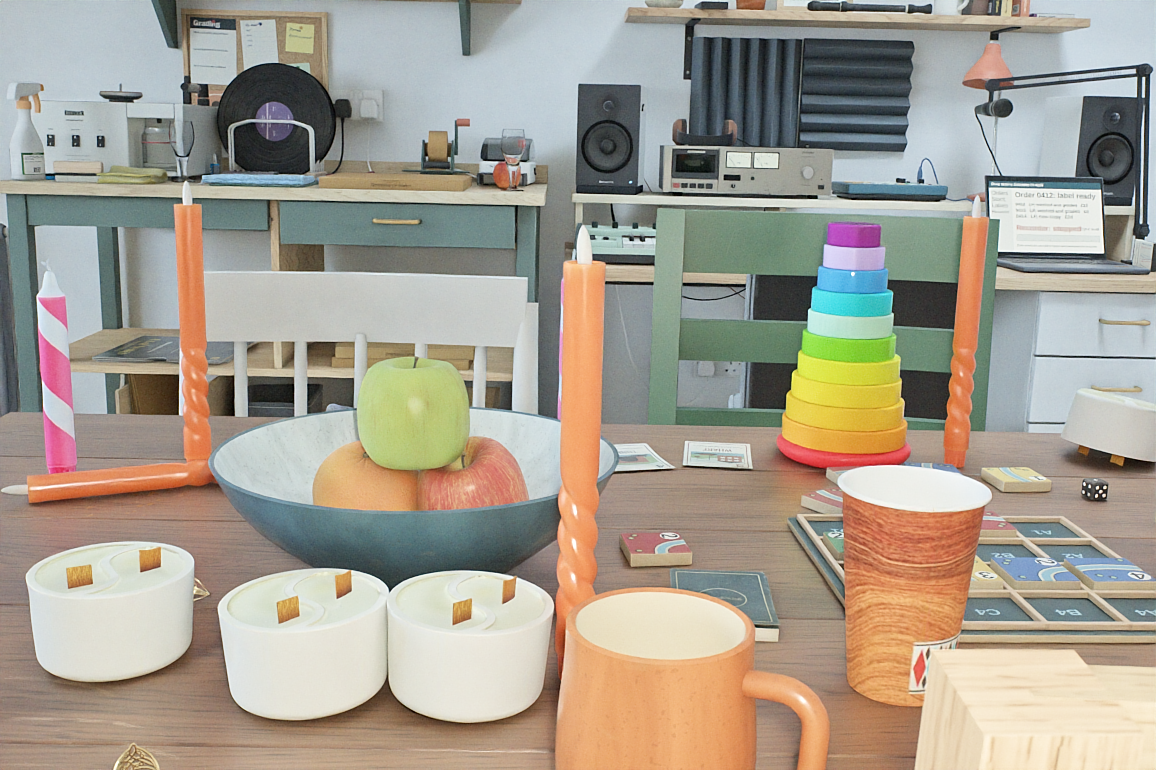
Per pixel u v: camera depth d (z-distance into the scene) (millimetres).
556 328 3449
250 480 816
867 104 3292
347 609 620
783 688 470
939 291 2197
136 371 2852
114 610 631
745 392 2331
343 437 903
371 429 771
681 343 1475
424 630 595
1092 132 3056
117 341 3168
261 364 2907
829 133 3329
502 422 918
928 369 1446
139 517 918
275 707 601
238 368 1335
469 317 1330
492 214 2755
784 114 3310
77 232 3380
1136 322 2733
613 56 3298
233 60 3280
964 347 1088
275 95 3131
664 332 1470
